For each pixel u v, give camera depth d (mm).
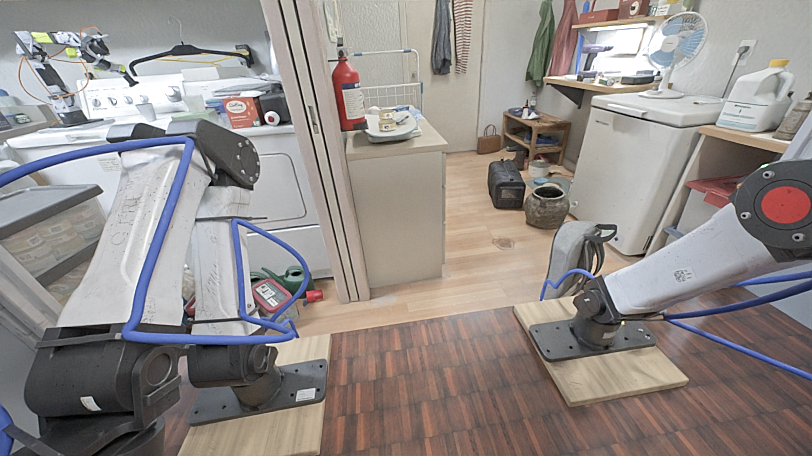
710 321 546
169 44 1853
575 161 2918
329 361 522
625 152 1645
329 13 1450
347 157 1280
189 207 303
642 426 408
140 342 219
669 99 1603
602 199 1860
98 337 212
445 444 403
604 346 483
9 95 1865
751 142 1147
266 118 1242
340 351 538
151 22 1786
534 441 400
